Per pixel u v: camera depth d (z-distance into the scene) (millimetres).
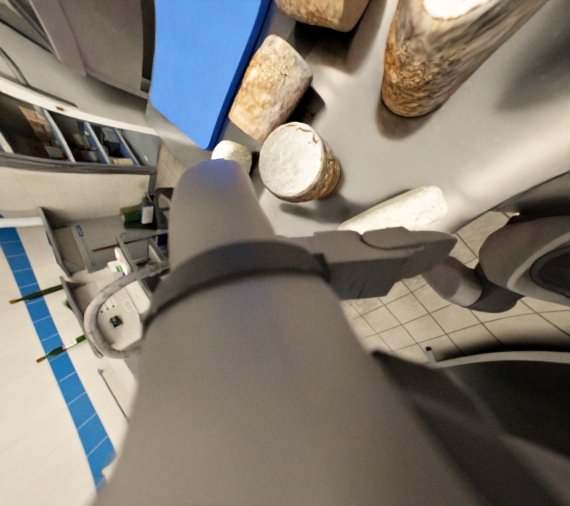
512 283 199
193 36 208
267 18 162
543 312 605
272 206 250
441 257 67
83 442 873
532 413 609
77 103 665
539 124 97
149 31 1006
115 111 829
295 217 235
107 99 872
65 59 619
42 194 1255
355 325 1177
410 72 84
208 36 195
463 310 763
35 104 557
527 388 589
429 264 67
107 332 1291
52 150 1527
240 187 54
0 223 1102
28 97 541
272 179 138
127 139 2345
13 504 741
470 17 59
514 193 110
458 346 819
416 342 958
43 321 1066
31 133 1722
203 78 224
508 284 203
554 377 544
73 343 1030
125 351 488
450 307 798
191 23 202
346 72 145
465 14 59
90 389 1009
